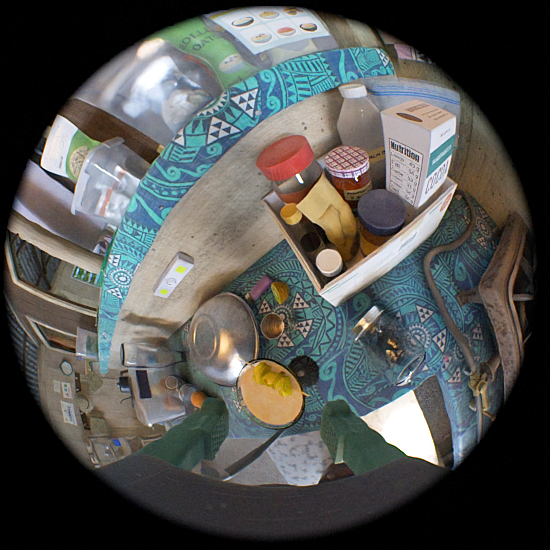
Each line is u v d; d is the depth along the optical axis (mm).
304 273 372
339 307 304
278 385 173
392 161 126
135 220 180
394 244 161
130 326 448
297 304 358
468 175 116
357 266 170
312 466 245
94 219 333
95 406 637
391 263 228
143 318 449
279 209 334
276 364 193
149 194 164
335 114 187
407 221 181
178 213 255
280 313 374
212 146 156
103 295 239
